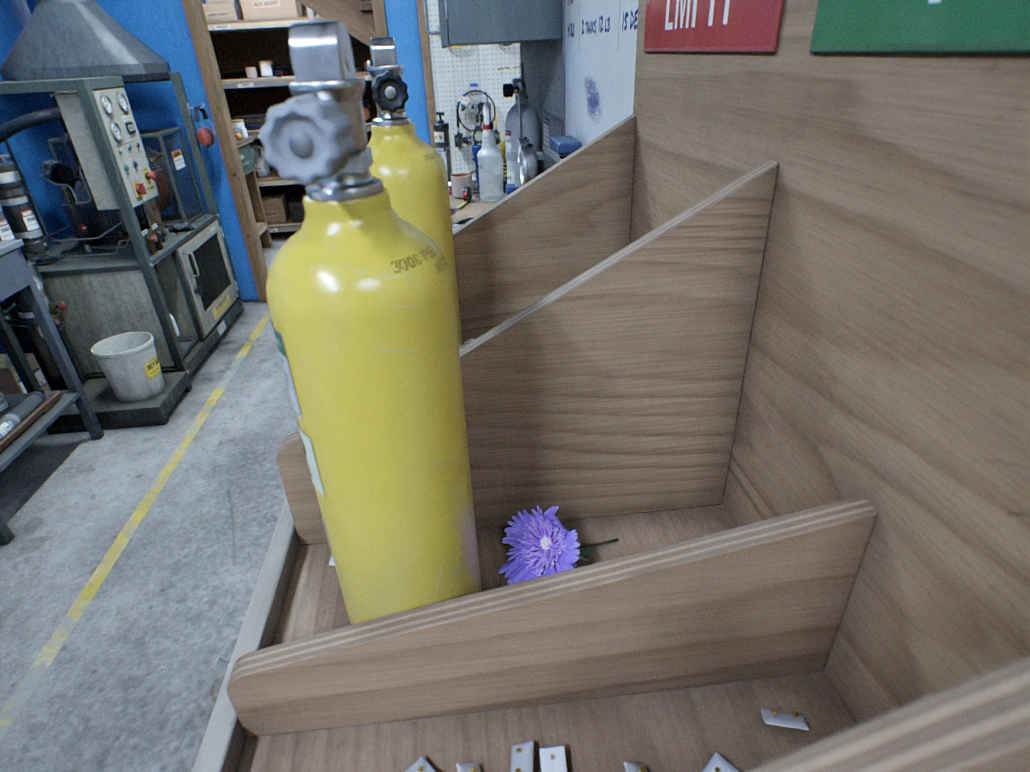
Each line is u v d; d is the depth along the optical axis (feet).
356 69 16.466
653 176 2.405
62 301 9.201
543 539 1.759
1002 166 0.871
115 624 5.827
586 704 1.420
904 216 1.071
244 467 7.992
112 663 5.446
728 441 1.875
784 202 1.461
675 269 1.579
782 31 1.401
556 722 1.385
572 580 1.259
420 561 1.389
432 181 2.215
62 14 9.259
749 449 1.772
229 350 11.239
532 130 6.234
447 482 1.345
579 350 1.671
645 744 1.332
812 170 1.334
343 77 1.003
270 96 17.138
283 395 9.645
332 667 1.288
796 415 1.495
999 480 0.922
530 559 1.757
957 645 1.034
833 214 1.274
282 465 1.768
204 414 9.238
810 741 1.319
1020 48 0.818
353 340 1.097
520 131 6.147
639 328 1.655
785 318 1.506
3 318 8.071
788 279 1.476
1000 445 0.915
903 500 1.137
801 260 1.411
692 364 1.726
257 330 12.002
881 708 1.254
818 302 1.358
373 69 2.086
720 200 1.499
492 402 1.728
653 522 1.947
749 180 1.484
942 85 0.963
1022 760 0.481
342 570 1.455
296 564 1.855
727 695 1.422
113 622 5.849
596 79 3.729
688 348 1.699
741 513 1.863
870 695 1.288
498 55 11.479
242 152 15.239
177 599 6.068
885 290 1.137
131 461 8.228
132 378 8.839
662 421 1.815
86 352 9.639
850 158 1.202
